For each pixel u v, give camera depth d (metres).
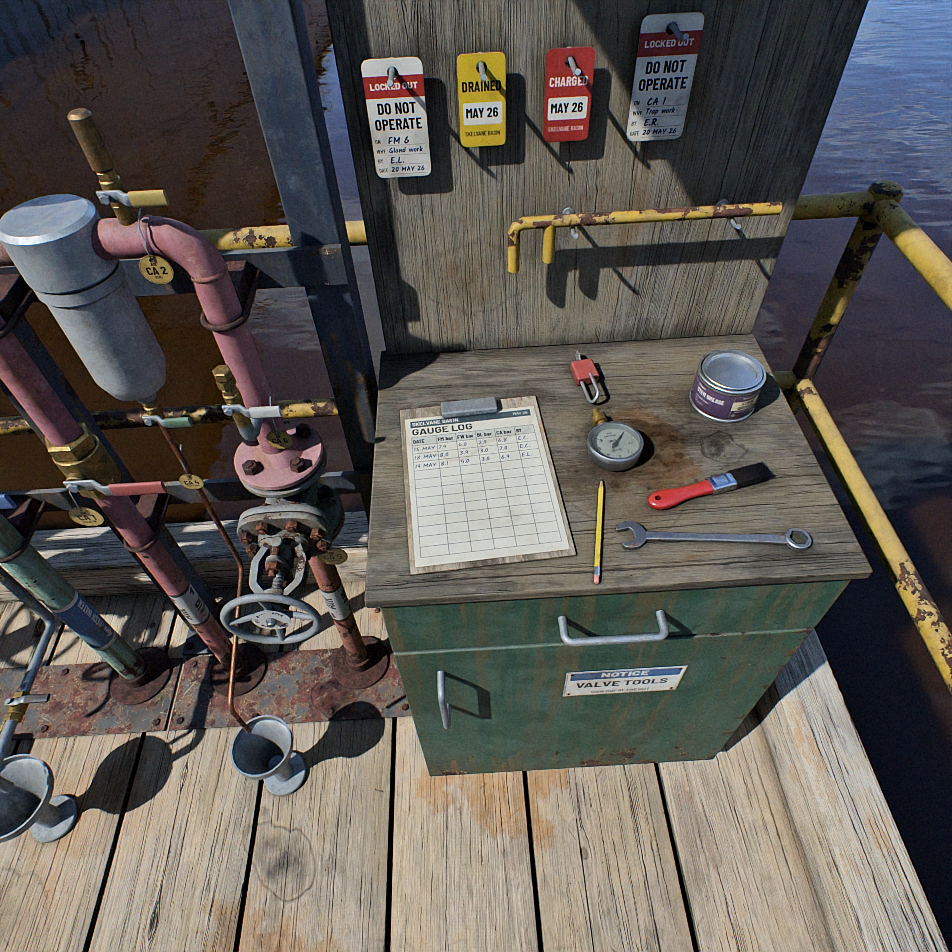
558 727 1.292
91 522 1.173
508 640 0.993
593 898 1.404
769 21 0.809
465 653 1.020
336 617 1.517
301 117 0.824
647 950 1.344
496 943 1.361
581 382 1.097
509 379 1.126
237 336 0.909
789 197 0.984
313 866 1.462
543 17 0.794
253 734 1.476
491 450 1.016
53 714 1.698
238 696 1.711
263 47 0.764
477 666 1.058
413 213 0.976
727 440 1.018
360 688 1.708
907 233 1.081
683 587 0.871
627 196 0.971
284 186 0.889
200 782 1.584
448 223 0.991
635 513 0.936
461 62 0.812
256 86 0.795
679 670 1.104
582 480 0.978
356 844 1.486
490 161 0.923
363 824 1.512
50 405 0.999
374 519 0.947
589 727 1.300
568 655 1.043
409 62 0.810
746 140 0.917
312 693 1.709
